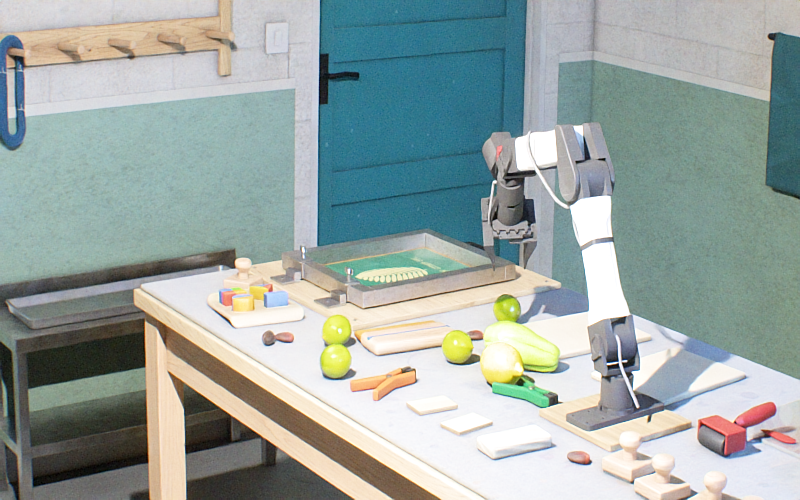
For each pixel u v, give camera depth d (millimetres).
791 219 5513
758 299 5669
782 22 5478
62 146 4943
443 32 5919
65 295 4954
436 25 5895
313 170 5555
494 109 6139
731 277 5771
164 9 5106
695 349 3404
